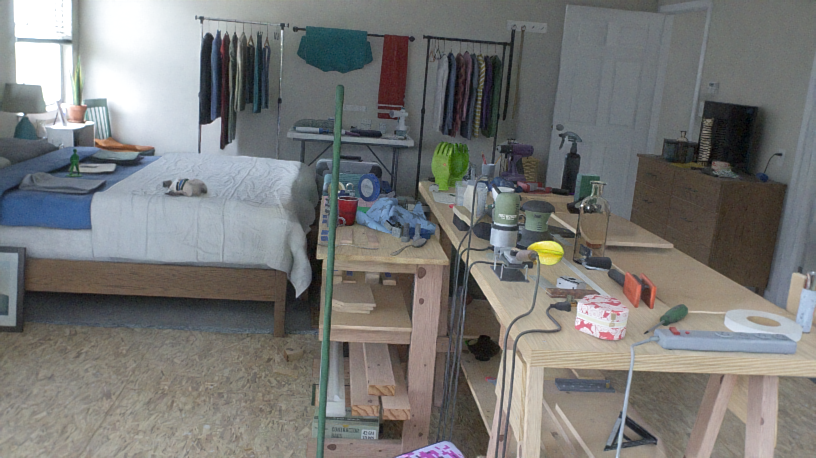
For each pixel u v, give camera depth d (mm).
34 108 5081
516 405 1809
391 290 2892
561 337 1595
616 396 2588
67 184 3765
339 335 2531
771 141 5148
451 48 6711
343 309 2598
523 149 3710
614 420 2362
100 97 6806
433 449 1922
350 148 7127
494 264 2080
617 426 2299
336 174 2342
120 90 6809
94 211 3495
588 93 7061
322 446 2306
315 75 6946
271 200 3797
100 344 3525
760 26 5359
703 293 2003
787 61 5016
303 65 6915
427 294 2488
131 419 2851
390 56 6811
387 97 6898
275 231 3582
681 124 7389
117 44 6719
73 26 6516
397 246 2517
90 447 2633
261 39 6675
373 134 6548
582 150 7179
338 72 6960
